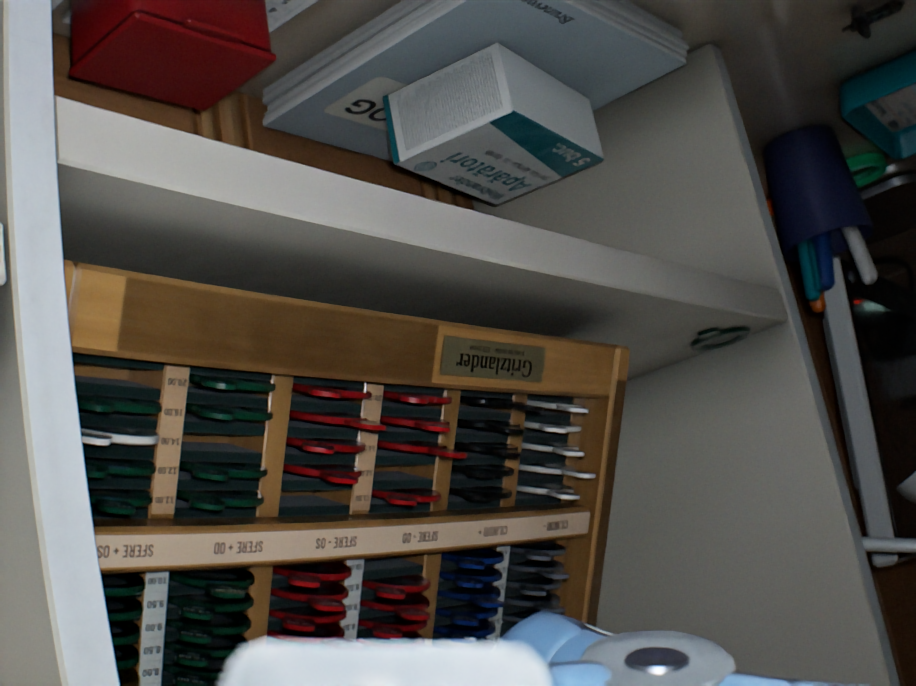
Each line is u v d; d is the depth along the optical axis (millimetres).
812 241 1012
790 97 955
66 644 262
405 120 719
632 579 779
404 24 675
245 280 452
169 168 362
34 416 282
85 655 265
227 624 403
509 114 691
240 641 413
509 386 542
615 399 617
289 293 478
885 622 1318
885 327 1175
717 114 813
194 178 370
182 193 365
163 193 362
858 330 1085
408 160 716
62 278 307
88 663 265
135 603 375
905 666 1313
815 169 1006
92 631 270
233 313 405
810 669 703
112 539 361
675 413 787
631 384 809
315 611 465
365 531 465
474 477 550
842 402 1065
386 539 476
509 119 697
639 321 659
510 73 703
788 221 1006
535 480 587
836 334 1077
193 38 563
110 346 360
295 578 429
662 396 795
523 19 686
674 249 811
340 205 429
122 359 381
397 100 725
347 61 697
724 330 730
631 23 741
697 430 776
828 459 726
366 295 504
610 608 783
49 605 264
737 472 756
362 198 441
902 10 853
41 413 285
